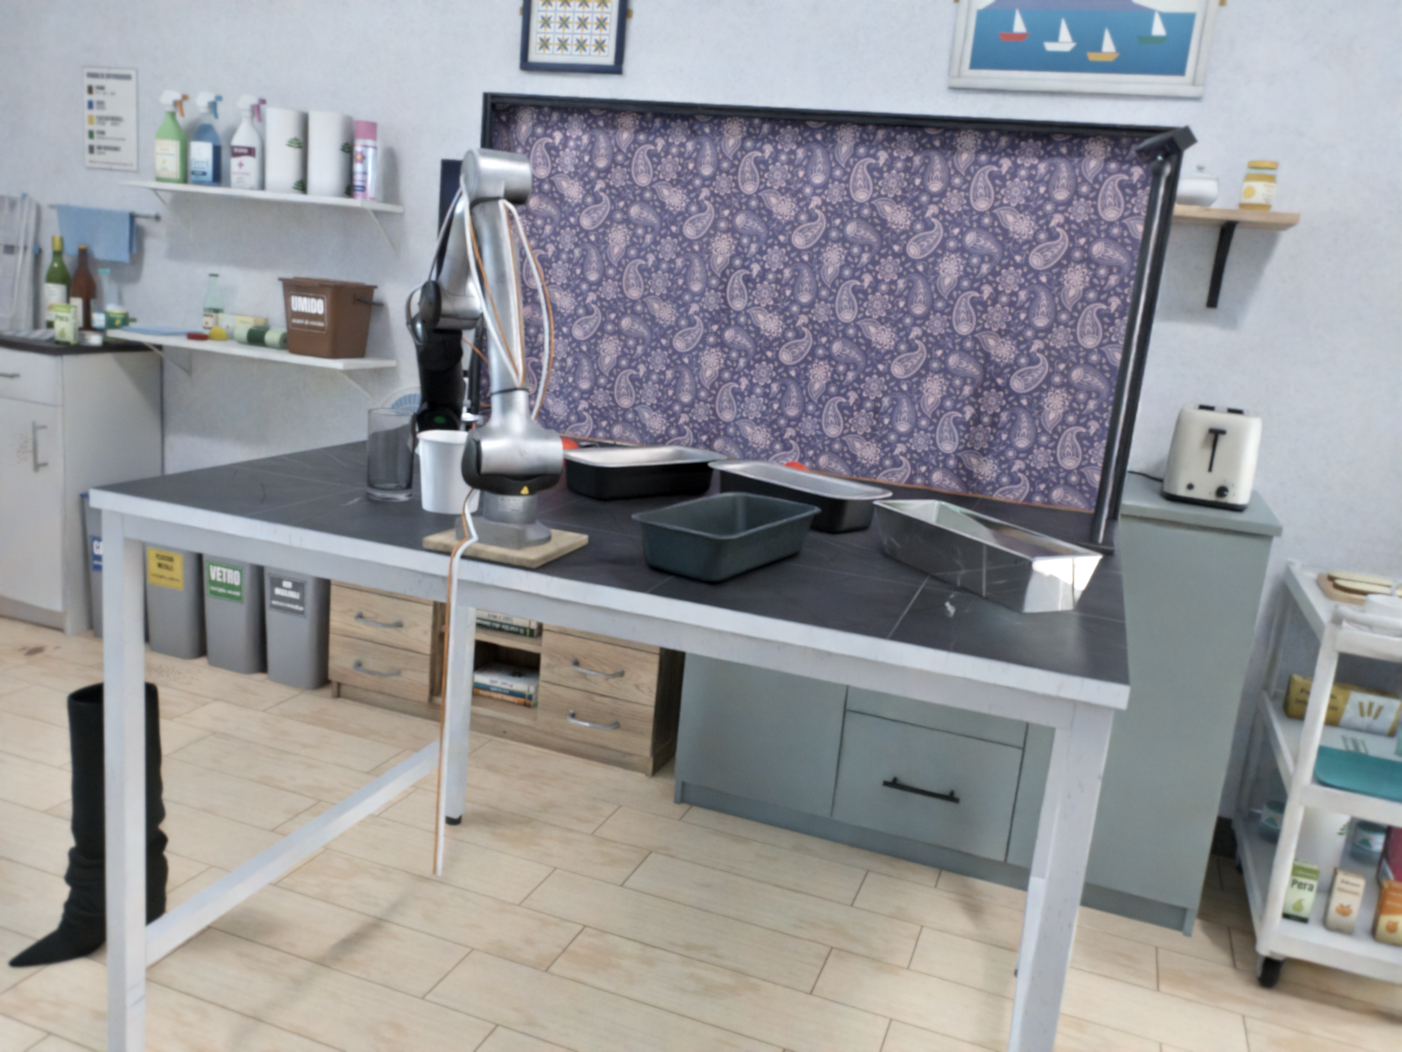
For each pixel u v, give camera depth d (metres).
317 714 3.124
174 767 2.744
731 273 2.234
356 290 3.248
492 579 1.358
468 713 2.559
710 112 2.156
